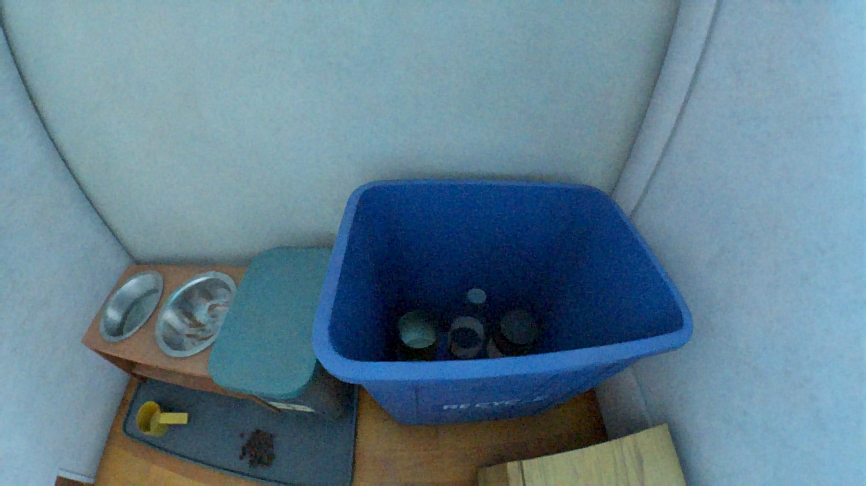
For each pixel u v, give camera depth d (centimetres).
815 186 10.3
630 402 34.5
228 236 46.9
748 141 16.9
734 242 20.0
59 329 28.2
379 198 36.4
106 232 41.9
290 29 24.6
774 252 15.1
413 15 24.8
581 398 47.8
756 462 12.6
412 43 27.1
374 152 37.0
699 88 21.7
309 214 44.2
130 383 43.9
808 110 9.6
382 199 36.6
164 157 33.8
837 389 7.0
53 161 26.6
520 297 52.2
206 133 32.3
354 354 27.3
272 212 43.5
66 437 23.5
